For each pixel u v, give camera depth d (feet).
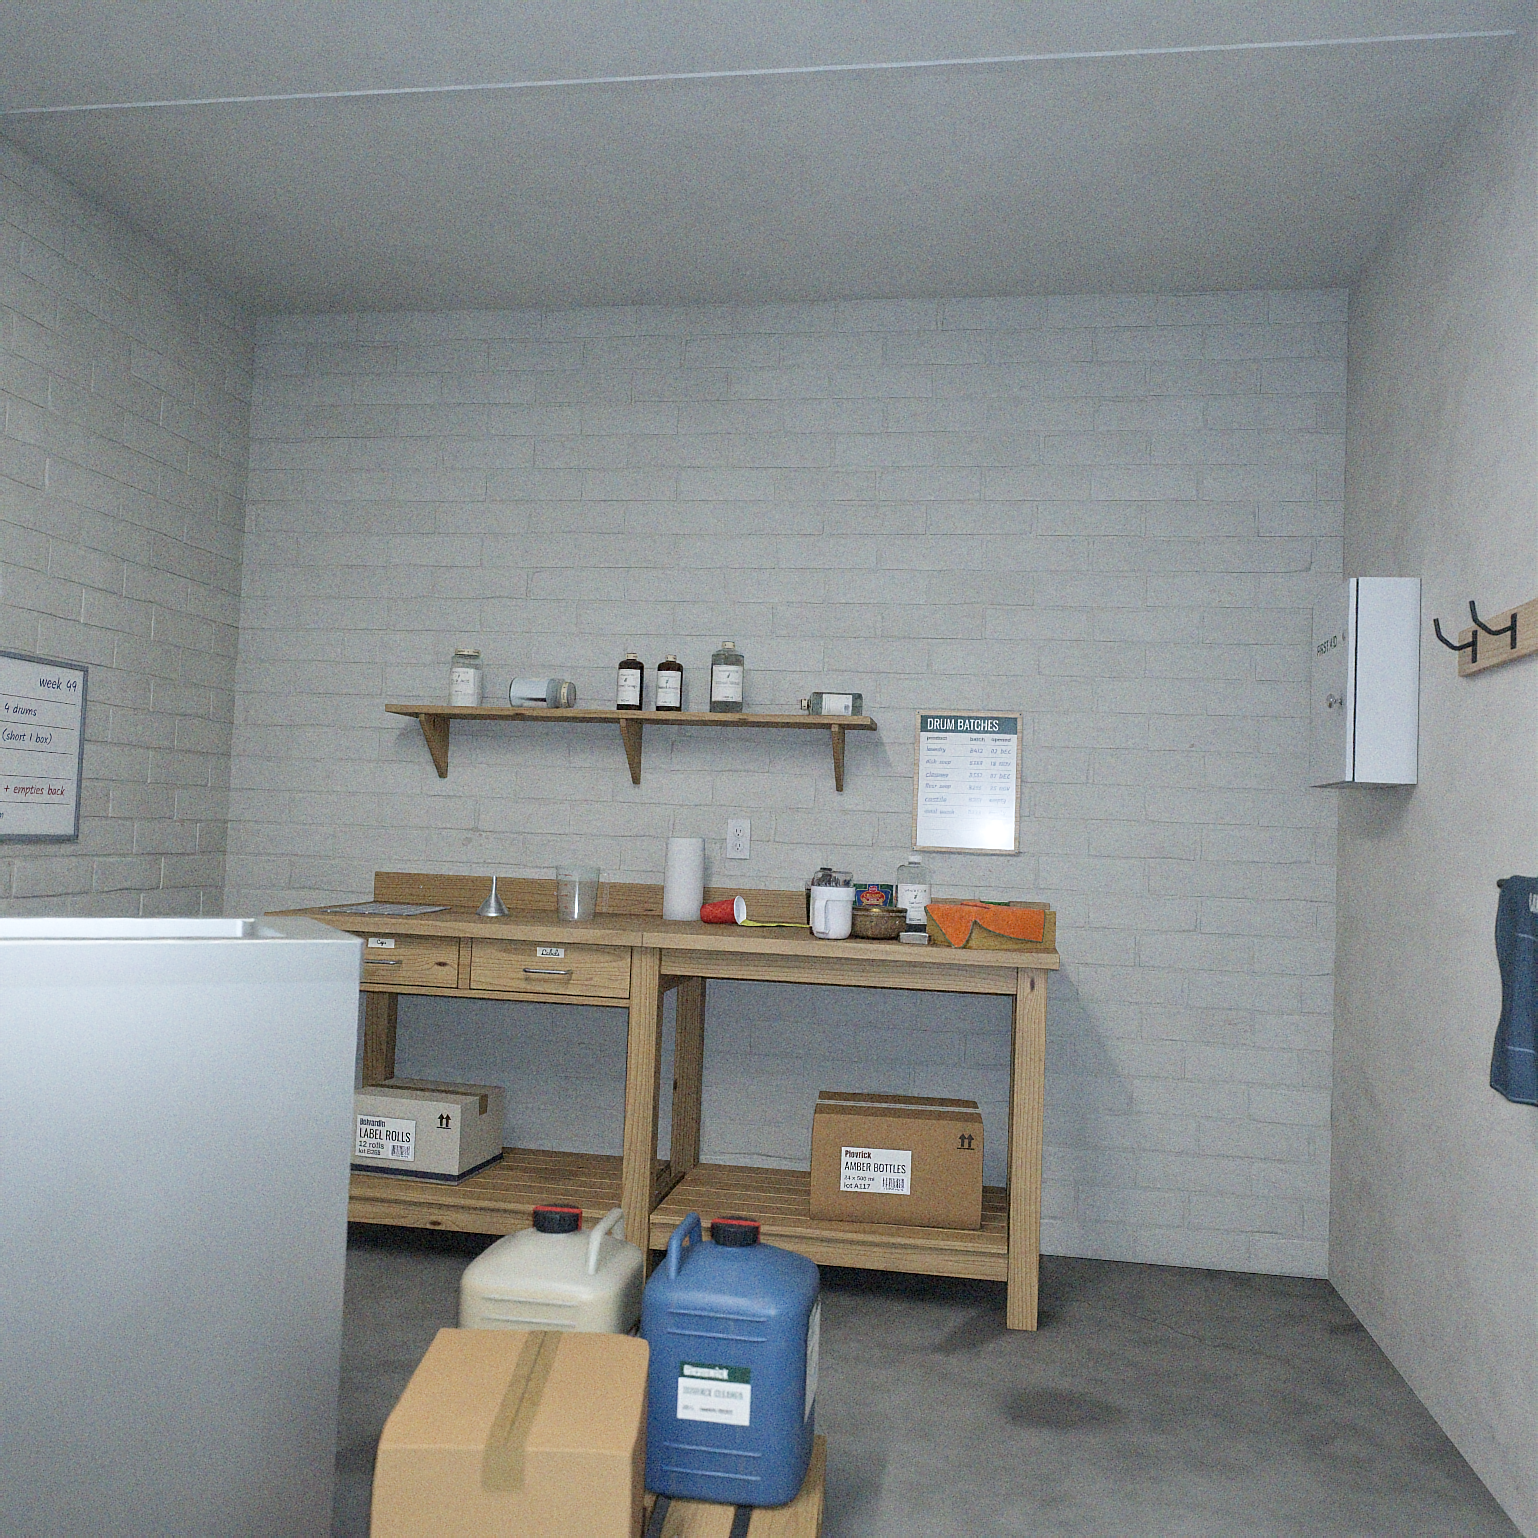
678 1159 12.720
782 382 13.227
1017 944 10.817
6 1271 5.538
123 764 12.235
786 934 11.352
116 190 11.439
